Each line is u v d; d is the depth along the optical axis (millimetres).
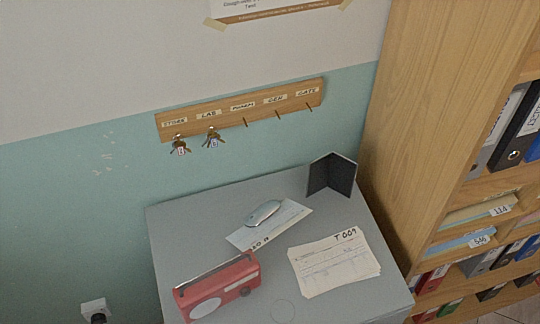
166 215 1320
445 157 993
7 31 849
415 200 1169
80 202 1262
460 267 1747
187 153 1249
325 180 1348
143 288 1724
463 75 869
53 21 863
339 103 1289
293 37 1069
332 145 1424
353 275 1211
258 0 967
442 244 1333
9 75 916
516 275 1733
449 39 885
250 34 1026
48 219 1273
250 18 994
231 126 1198
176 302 1069
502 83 773
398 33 1062
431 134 1026
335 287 1198
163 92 1070
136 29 930
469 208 1217
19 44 875
